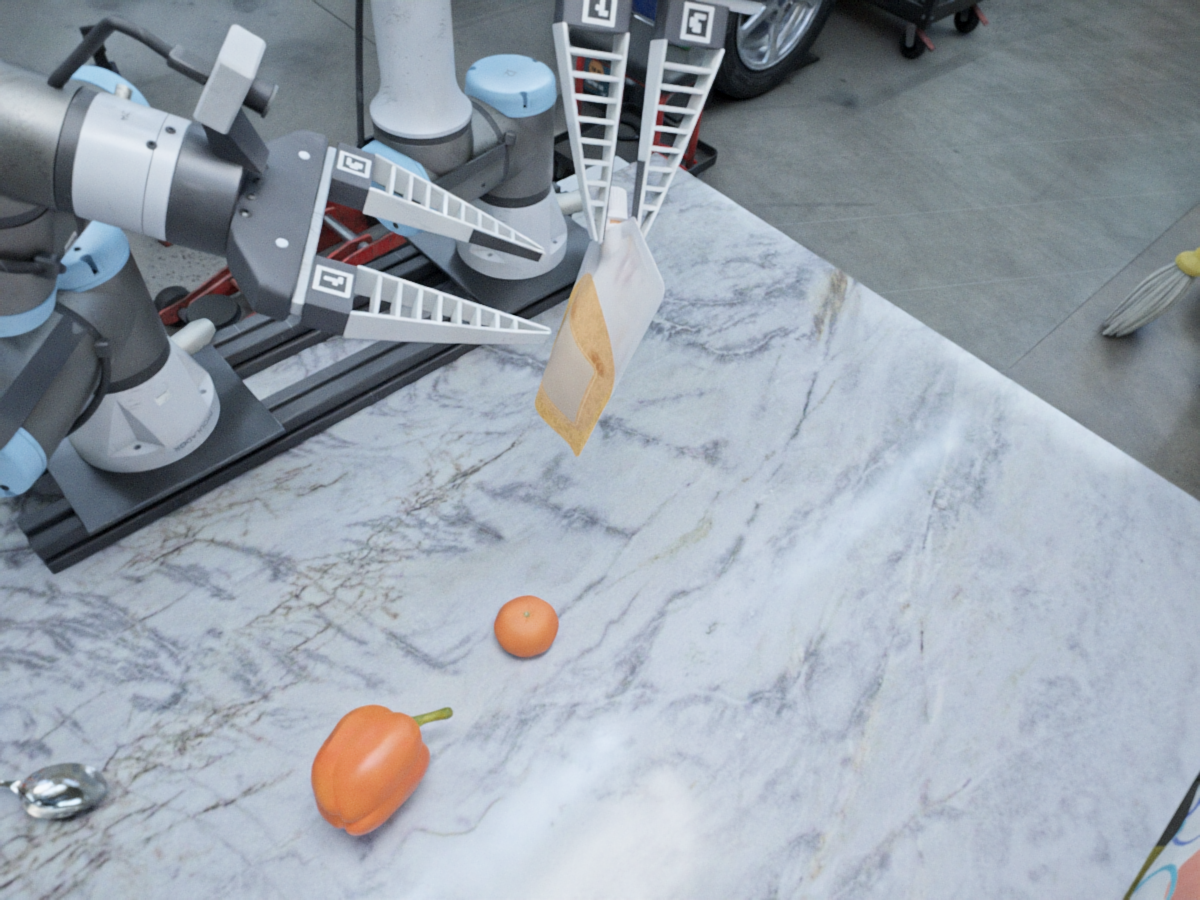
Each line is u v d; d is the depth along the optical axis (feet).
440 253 3.185
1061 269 7.709
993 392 3.148
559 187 3.554
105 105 1.334
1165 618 2.575
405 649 2.328
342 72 8.985
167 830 1.995
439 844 2.020
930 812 2.154
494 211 2.971
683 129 1.639
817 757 2.222
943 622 2.509
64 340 1.965
